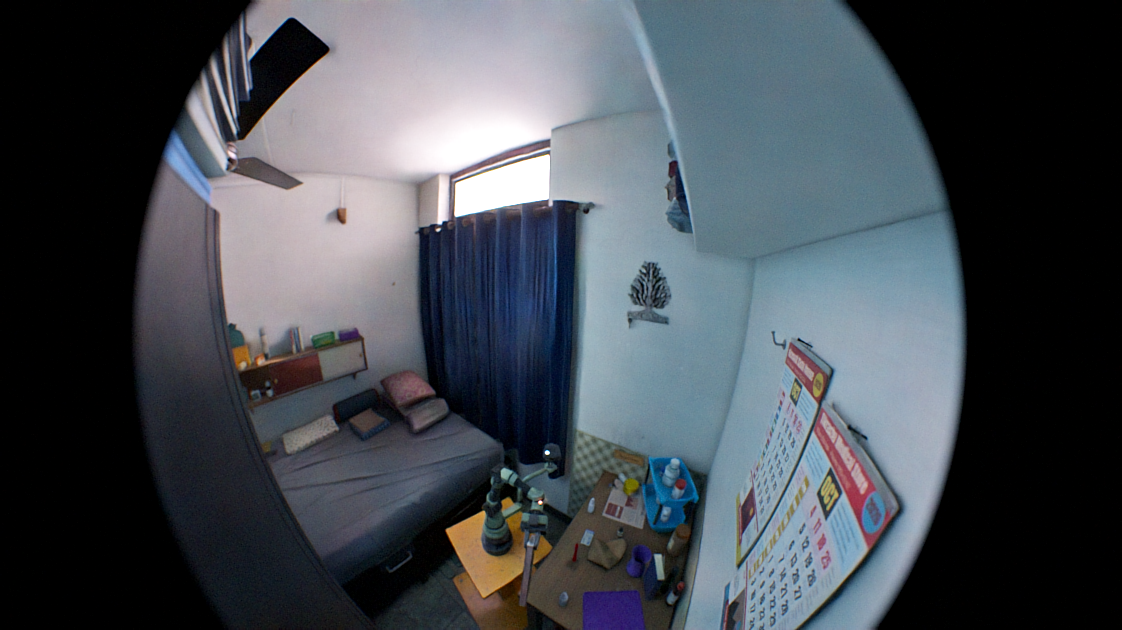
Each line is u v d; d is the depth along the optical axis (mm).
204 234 85
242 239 992
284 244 1315
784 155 124
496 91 959
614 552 972
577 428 1656
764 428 532
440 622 1027
